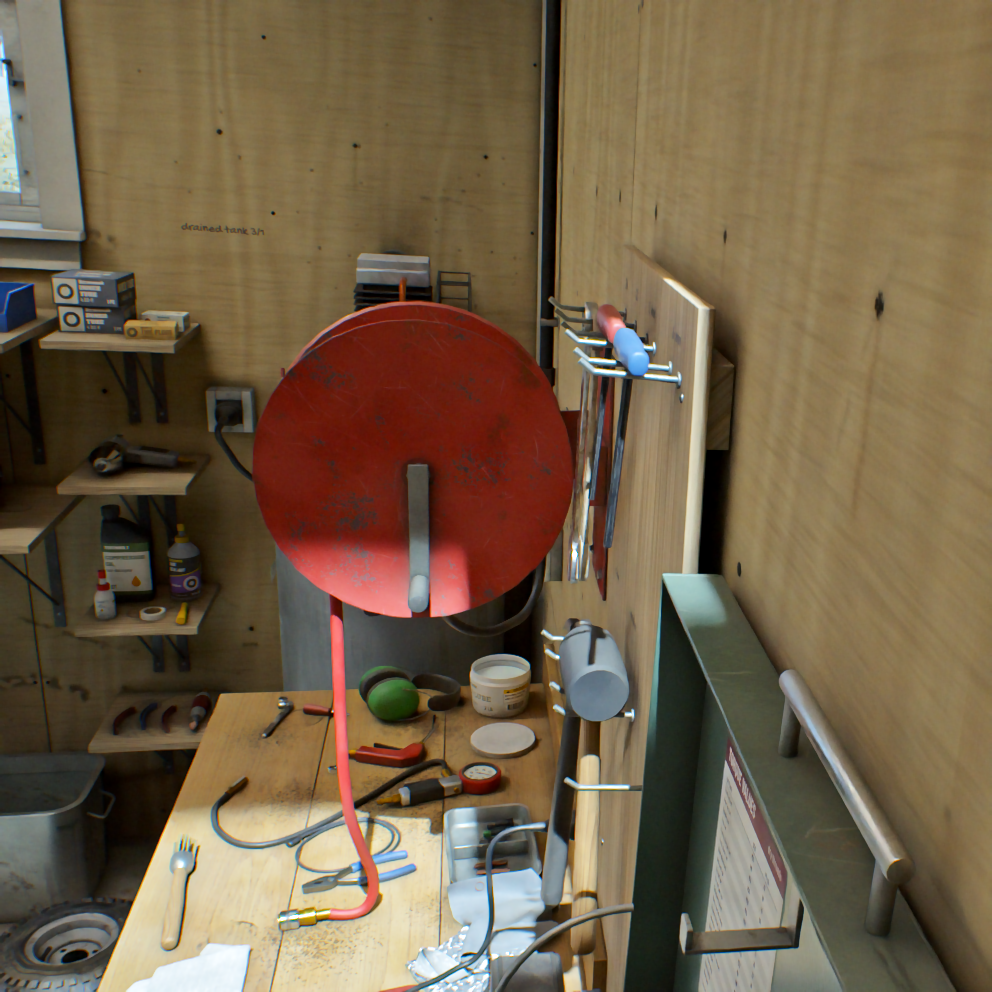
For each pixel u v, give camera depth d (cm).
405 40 267.2
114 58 255.1
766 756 57.1
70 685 298.0
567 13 206.8
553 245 221.6
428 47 268.8
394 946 165.6
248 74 262.1
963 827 44.0
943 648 45.8
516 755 217.3
